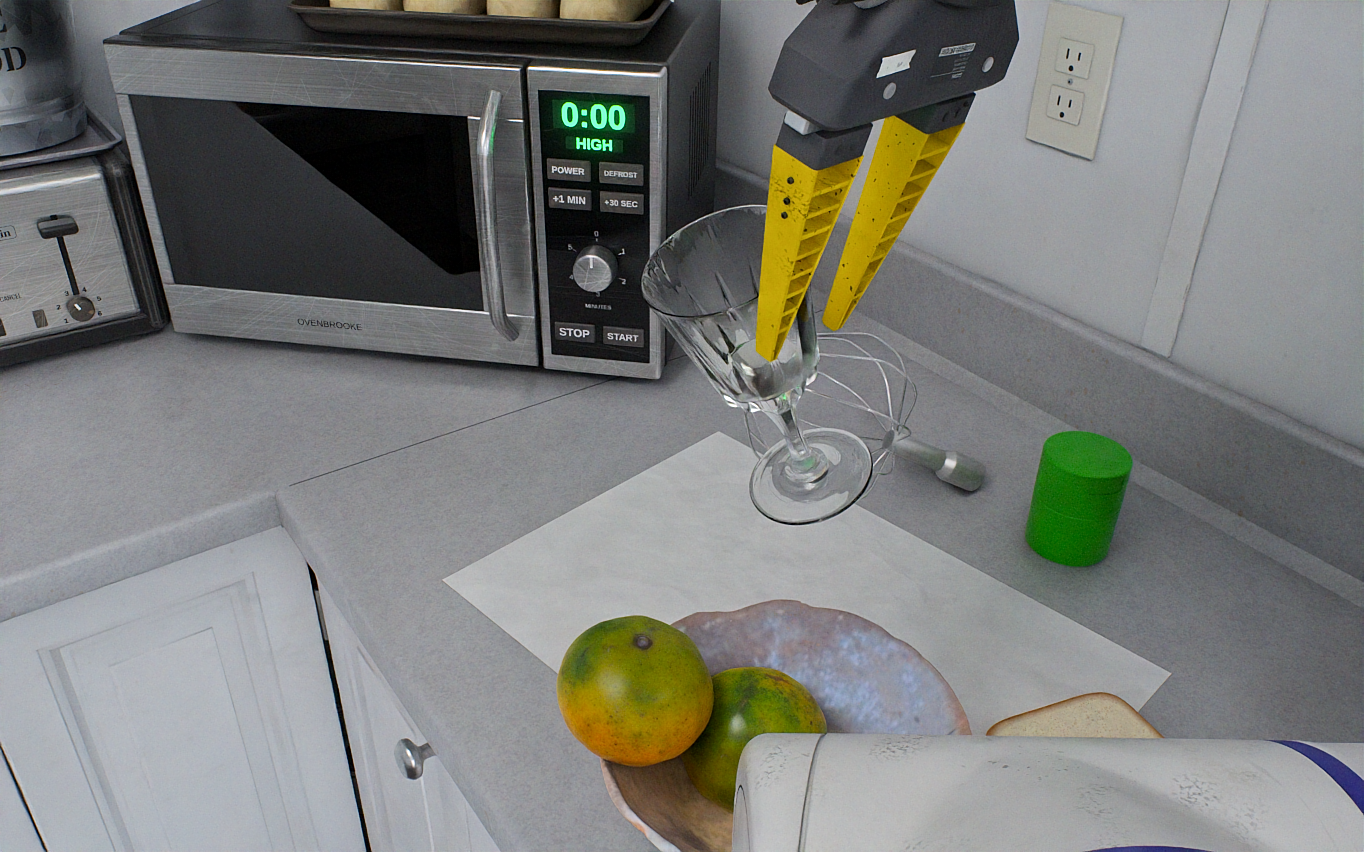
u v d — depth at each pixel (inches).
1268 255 32.49
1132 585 32.63
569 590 32.03
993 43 16.01
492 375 42.64
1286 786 12.32
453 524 34.65
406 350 42.58
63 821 37.90
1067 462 32.15
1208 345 34.92
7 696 34.72
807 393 41.82
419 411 40.33
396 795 39.15
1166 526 35.10
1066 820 10.45
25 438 38.45
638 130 36.54
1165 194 34.59
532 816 25.41
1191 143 33.40
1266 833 11.67
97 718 37.33
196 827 41.40
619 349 40.96
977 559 33.55
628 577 32.56
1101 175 36.25
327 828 45.38
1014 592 32.24
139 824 40.20
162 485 36.20
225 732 40.27
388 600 31.60
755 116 49.79
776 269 16.77
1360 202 29.99
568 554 33.42
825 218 16.58
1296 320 32.38
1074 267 38.18
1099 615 31.50
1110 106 35.24
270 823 43.64
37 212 40.25
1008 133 38.77
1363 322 30.85
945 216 42.30
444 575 32.56
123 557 33.98
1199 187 33.44
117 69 38.53
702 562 33.19
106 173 41.09
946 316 42.61
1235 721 28.18
